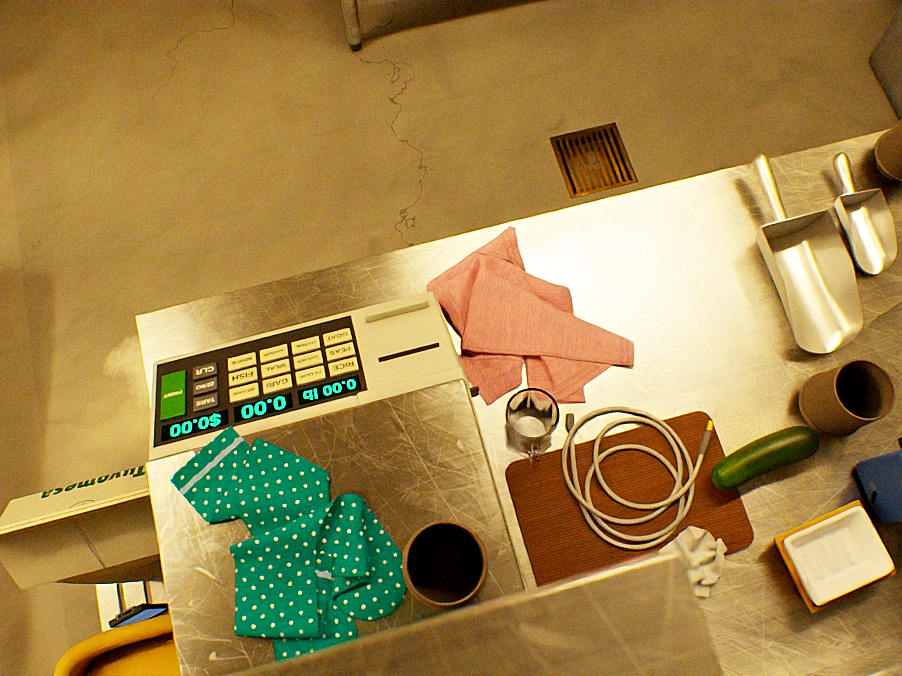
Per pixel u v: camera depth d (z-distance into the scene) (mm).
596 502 989
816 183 1130
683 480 998
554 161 2156
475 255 1079
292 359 954
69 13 2300
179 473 843
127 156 2157
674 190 1126
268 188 2128
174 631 798
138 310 2022
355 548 807
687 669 295
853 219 1111
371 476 846
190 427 895
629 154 2163
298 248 2075
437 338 949
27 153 2159
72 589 1816
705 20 2299
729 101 2216
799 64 2255
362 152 2162
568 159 2237
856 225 1108
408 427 862
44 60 2251
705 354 1053
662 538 970
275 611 796
